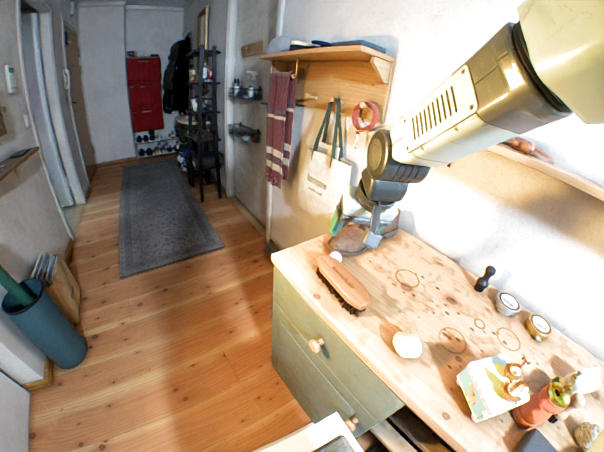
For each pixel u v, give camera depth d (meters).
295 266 0.603
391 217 0.395
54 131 1.696
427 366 0.373
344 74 0.857
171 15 2.744
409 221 0.809
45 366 0.660
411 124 0.226
